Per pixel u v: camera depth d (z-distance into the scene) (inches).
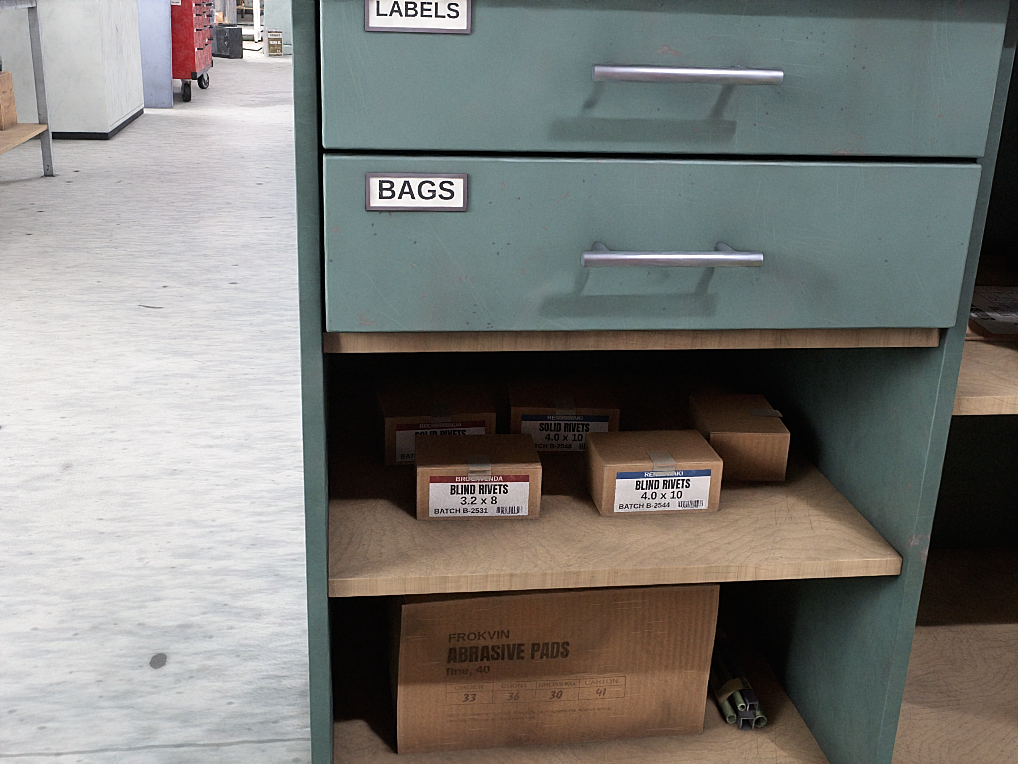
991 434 66.44
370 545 42.13
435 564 40.95
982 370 43.56
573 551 42.22
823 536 44.05
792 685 53.41
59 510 78.90
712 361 62.51
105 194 184.77
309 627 39.76
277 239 158.71
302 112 33.99
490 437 46.56
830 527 44.80
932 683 55.31
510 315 36.27
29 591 68.73
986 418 66.03
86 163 211.92
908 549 42.24
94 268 140.59
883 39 34.94
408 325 35.92
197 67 307.36
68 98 236.08
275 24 479.81
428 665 47.68
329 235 34.65
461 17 33.04
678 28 34.00
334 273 35.05
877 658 44.83
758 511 45.93
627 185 35.38
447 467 43.62
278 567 72.47
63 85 235.11
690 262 34.67
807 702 51.70
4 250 147.61
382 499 45.81
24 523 76.92
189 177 201.82
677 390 59.09
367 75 33.25
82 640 63.99
